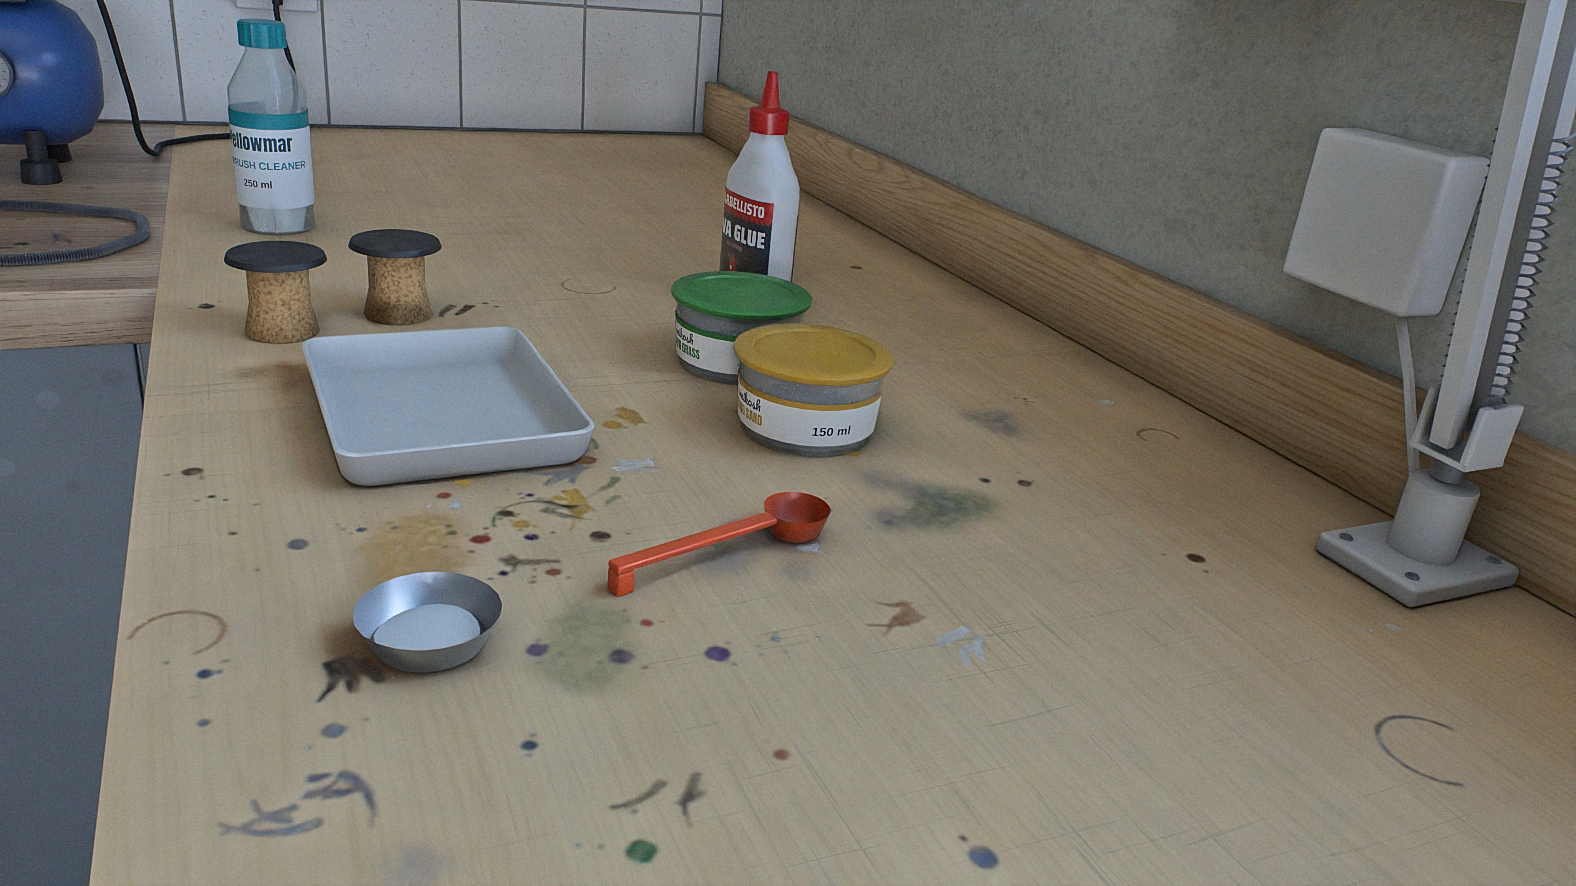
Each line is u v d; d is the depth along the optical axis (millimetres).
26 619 900
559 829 374
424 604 476
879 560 554
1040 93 933
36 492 865
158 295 792
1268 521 634
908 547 568
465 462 582
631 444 646
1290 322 728
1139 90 831
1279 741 454
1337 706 479
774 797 397
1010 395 773
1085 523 610
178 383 663
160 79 1282
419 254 765
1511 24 588
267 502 549
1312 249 668
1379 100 659
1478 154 609
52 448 857
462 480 587
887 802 400
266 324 728
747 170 841
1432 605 565
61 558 892
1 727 927
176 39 1274
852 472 640
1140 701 469
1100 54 865
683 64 1514
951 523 596
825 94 1269
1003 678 475
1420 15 632
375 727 411
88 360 843
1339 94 682
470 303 839
